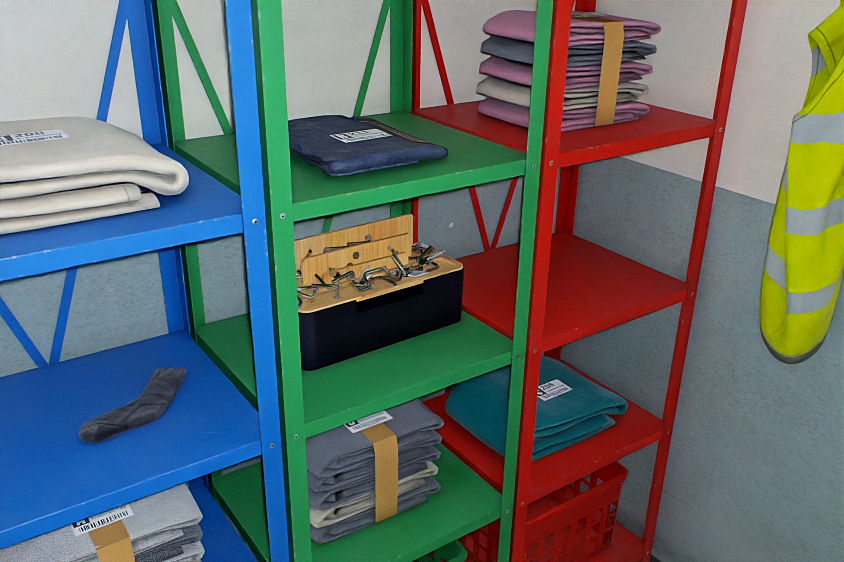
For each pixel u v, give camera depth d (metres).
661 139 1.669
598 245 2.173
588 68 1.643
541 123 1.452
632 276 1.988
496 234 2.130
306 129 1.528
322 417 1.406
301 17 1.608
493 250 2.127
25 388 1.473
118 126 1.478
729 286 1.876
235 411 1.417
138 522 1.430
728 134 1.786
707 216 1.859
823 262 1.524
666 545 2.244
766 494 1.924
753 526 1.978
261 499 1.810
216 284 1.709
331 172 1.313
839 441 1.734
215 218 1.154
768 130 1.705
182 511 1.466
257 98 1.146
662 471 2.160
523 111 1.684
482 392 2.059
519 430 1.750
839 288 1.620
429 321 1.687
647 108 1.783
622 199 2.086
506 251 2.122
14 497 1.200
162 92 1.493
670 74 1.876
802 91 1.625
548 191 1.525
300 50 1.632
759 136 1.725
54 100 1.401
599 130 1.678
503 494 1.783
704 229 1.870
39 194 1.104
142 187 1.276
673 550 2.225
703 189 1.859
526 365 1.677
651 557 2.301
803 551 1.874
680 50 1.839
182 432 1.357
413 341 1.663
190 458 1.293
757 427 1.901
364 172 1.373
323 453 1.619
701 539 2.130
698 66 1.810
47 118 1.309
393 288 1.597
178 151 1.504
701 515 2.111
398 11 1.723
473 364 1.582
